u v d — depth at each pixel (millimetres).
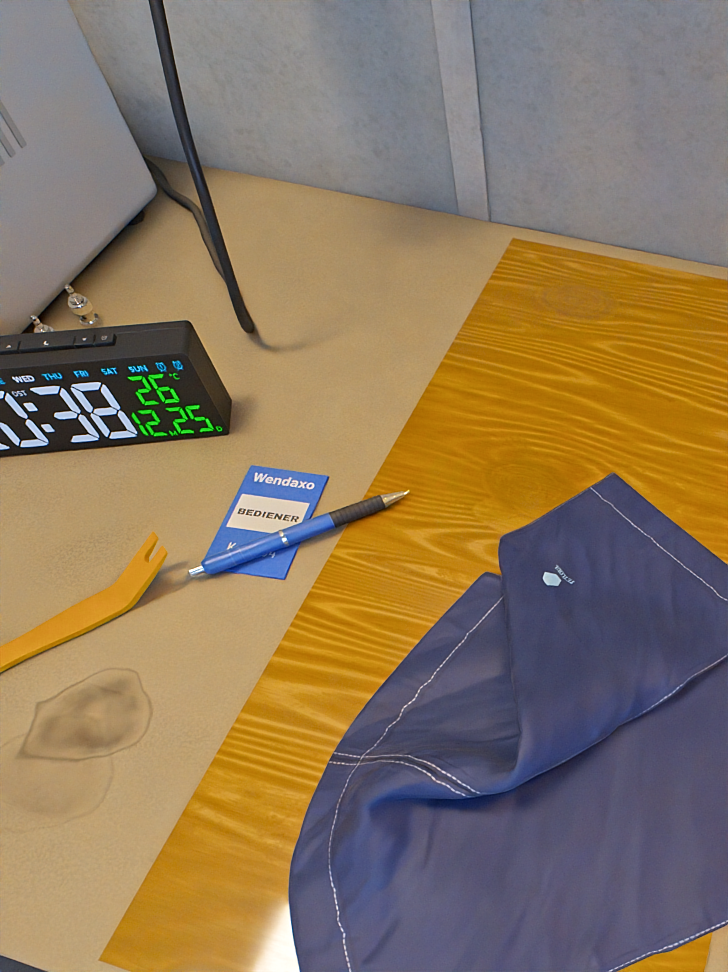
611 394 463
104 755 353
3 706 365
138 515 419
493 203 538
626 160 486
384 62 477
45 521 417
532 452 441
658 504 424
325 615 387
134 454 440
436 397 460
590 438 446
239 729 357
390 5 448
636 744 354
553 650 351
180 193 560
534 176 513
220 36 492
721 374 473
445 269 522
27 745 355
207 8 479
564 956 310
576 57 444
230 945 312
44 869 329
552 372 472
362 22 460
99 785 347
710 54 423
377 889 318
